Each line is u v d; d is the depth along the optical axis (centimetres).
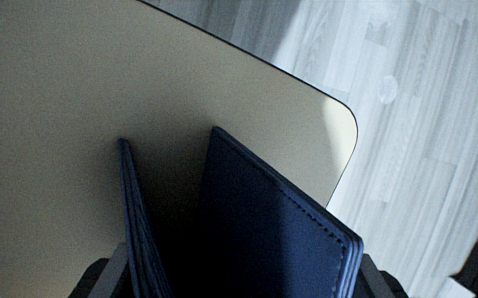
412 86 116.6
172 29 19.7
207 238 20.3
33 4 17.0
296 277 11.8
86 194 20.5
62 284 21.3
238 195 16.9
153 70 20.0
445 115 124.8
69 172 19.9
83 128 19.5
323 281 10.4
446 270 148.9
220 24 92.1
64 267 21.1
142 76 19.9
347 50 105.5
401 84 114.9
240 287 15.7
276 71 22.3
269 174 14.2
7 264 19.9
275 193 13.6
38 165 19.2
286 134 23.6
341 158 25.4
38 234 20.1
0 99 17.7
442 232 140.7
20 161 18.8
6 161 18.5
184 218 22.8
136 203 12.2
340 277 9.6
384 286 9.1
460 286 143.2
